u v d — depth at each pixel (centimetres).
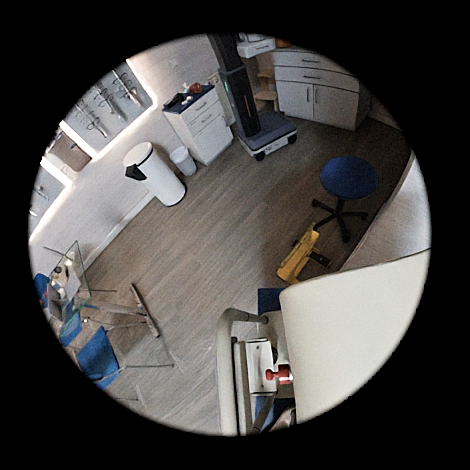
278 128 177.5
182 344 135.7
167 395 119.9
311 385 16.5
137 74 148.1
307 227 145.9
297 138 197.8
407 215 47.7
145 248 198.0
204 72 189.5
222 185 202.4
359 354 14.4
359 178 94.6
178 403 114.9
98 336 112.1
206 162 218.4
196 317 142.5
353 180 95.3
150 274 178.7
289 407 43.8
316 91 160.8
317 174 166.2
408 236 52.8
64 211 170.0
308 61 137.9
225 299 141.6
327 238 136.2
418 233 48.0
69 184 161.2
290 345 21.3
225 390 19.1
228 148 231.0
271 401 37.8
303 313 19.7
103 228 211.8
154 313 156.7
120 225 224.7
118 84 136.9
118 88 139.2
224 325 23.5
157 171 175.2
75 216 181.1
